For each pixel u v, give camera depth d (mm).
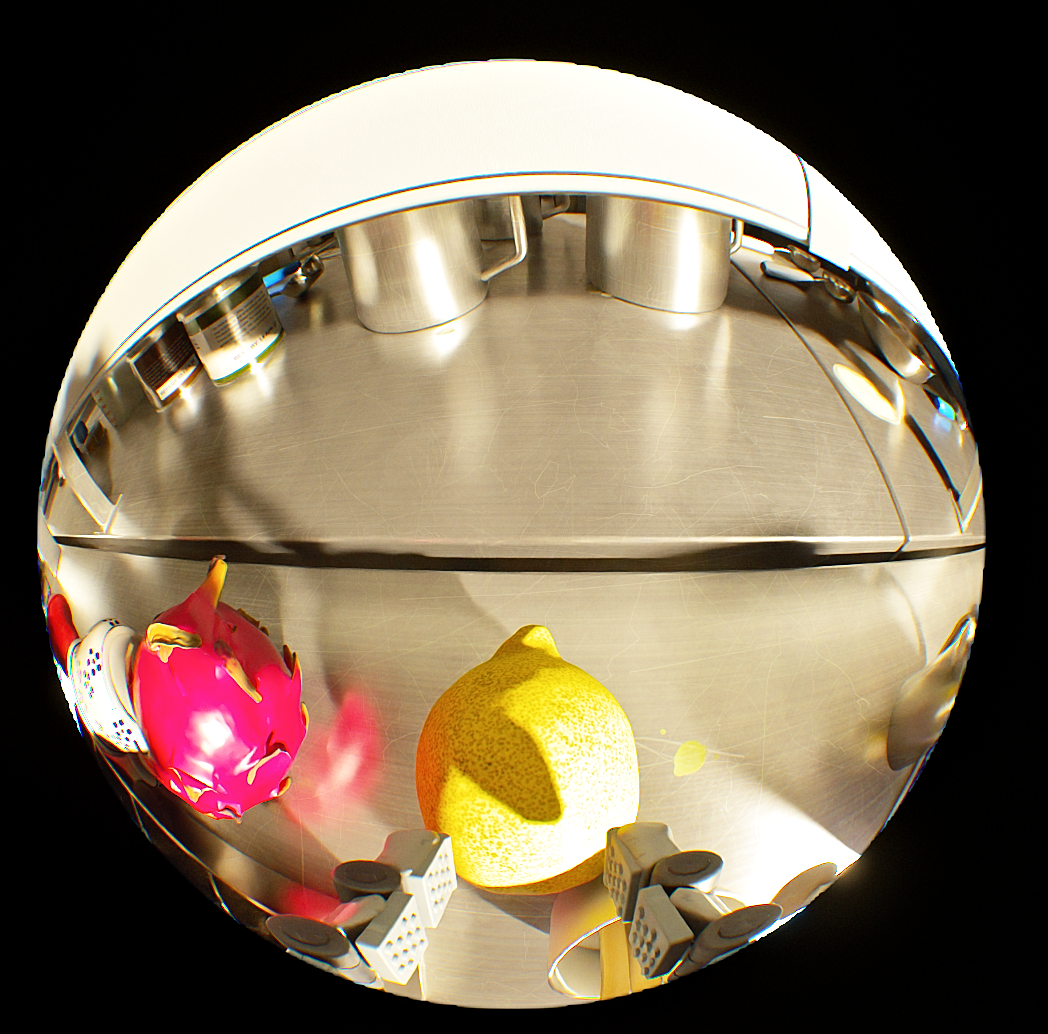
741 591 185
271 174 63
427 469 247
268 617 203
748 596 183
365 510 235
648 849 54
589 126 60
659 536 208
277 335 374
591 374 282
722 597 185
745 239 468
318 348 357
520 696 110
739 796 132
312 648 192
